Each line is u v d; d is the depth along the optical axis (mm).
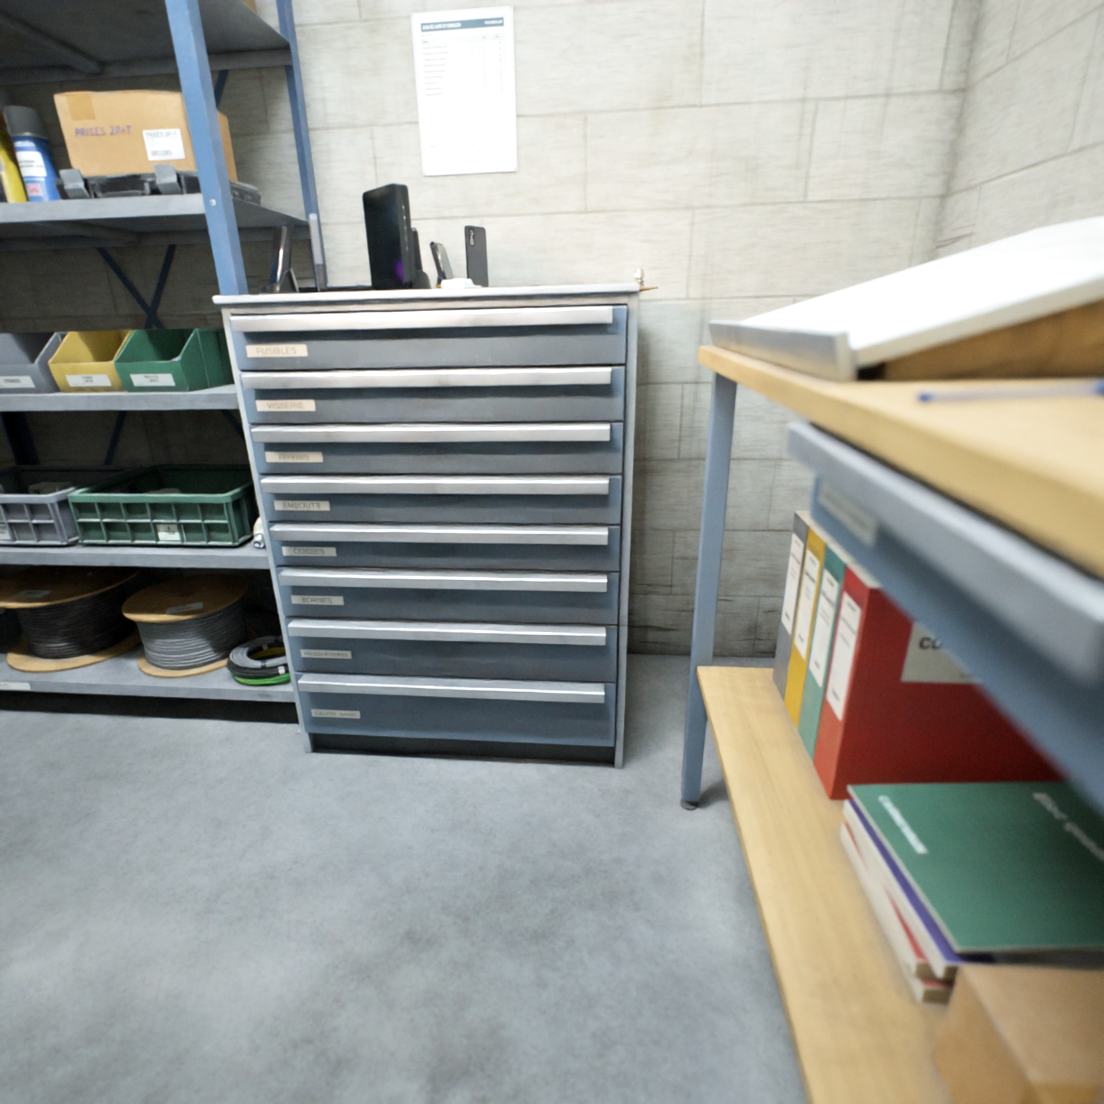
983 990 496
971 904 599
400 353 1138
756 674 1156
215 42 1407
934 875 630
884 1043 571
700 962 1006
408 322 1085
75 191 1251
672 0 1348
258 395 1194
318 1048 902
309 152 1513
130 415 1818
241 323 1115
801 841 791
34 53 1441
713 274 1528
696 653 1182
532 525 1231
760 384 627
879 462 379
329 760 1494
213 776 1451
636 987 972
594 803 1340
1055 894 606
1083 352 468
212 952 1044
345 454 1218
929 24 1318
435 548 1269
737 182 1455
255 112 1507
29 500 1466
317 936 1066
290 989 983
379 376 1123
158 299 1688
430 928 1075
